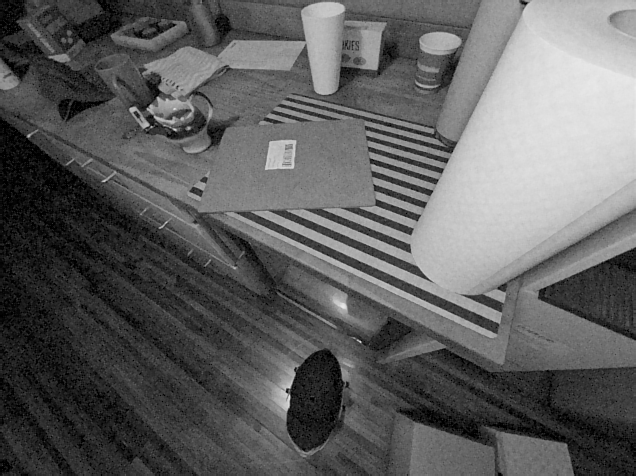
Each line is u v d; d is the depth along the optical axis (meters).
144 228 1.517
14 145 2.125
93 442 0.965
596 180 0.120
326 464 0.884
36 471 0.925
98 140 0.495
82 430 0.988
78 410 1.027
